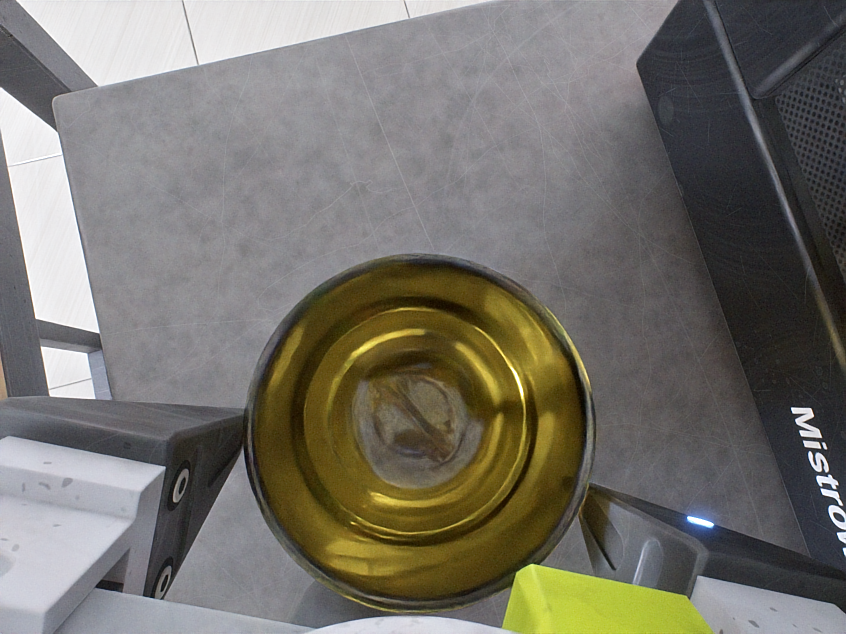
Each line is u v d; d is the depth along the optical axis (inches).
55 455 3.18
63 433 3.29
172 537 3.73
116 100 8.64
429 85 8.93
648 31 9.25
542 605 2.48
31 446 3.21
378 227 8.55
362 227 8.54
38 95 12.61
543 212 8.71
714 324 8.58
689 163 7.78
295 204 8.54
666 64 7.71
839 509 6.71
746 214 6.94
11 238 9.24
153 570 3.50
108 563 2.81
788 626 3.18
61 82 12.46
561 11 9.23
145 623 2.56
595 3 9.28
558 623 2.36
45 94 12.64
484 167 8.77
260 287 8.33
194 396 8.06
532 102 8.97
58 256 43.98
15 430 3.27
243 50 47.23
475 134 8.85
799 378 6.80
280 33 47.61
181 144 8.59
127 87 8.68
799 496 7.39
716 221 7.54
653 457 8.24
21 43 11.15
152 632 2.52
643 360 8.45
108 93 8.65
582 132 8.94
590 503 5.36
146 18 47.21
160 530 3.46
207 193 8.50
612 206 8.78
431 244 8.55
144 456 3.32
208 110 8.69
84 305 43.52
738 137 6.73
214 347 8.17
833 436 6.52
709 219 7.68
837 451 6.52
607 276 8.61
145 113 8.64
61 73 12.54
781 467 7.59
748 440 8.35
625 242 8.70
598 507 5.17
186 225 8.41
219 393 8.08
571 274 8.59
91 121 8.58
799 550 8.15
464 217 8.64
